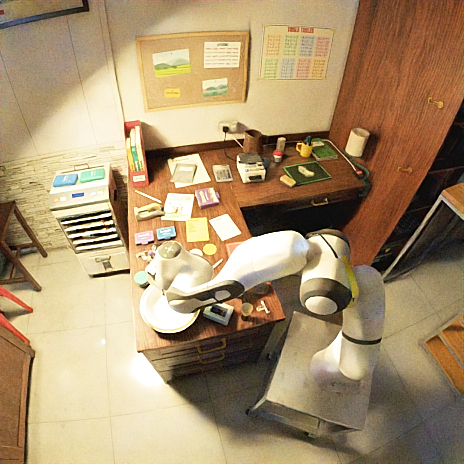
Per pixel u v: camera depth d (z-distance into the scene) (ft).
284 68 5.389
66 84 4.497
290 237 1.964
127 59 4.555
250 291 3.786
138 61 4.589
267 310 3.533
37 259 6.859
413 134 4.251
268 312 3.547
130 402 4.556
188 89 5.218
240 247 2.237
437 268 6.779
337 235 2.072
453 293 6.160
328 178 5.621
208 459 3.884
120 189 6.414
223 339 3.632
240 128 6.165
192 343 3.314
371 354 2.086
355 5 4.696
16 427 3.527
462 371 4.506
